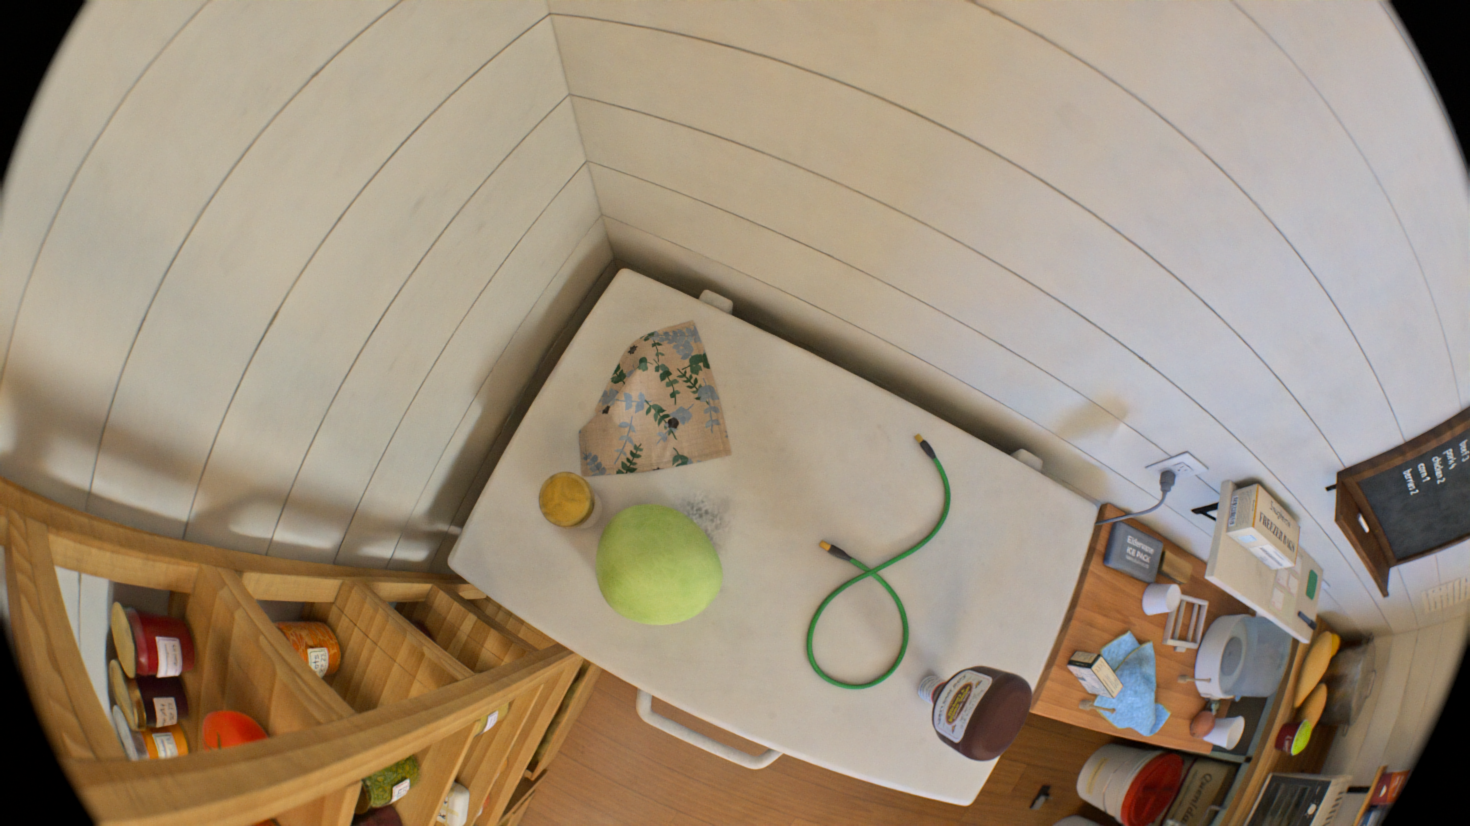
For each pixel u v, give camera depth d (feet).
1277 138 0.618
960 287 2.040
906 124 1.456
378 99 1.114
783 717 2.176
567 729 4.299
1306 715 1.592
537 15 1.499
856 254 2.210
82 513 0.401
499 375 2.701
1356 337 0.754
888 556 2.426
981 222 1.664
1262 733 1.882
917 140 1.494
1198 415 1.721
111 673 0.397
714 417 2.598
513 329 2.630
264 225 0.946
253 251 0.945
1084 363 1.975
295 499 1.468
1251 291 1.068
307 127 0.921
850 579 2.389
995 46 1.031
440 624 2.424
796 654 2.275
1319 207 0.630
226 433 1.048
